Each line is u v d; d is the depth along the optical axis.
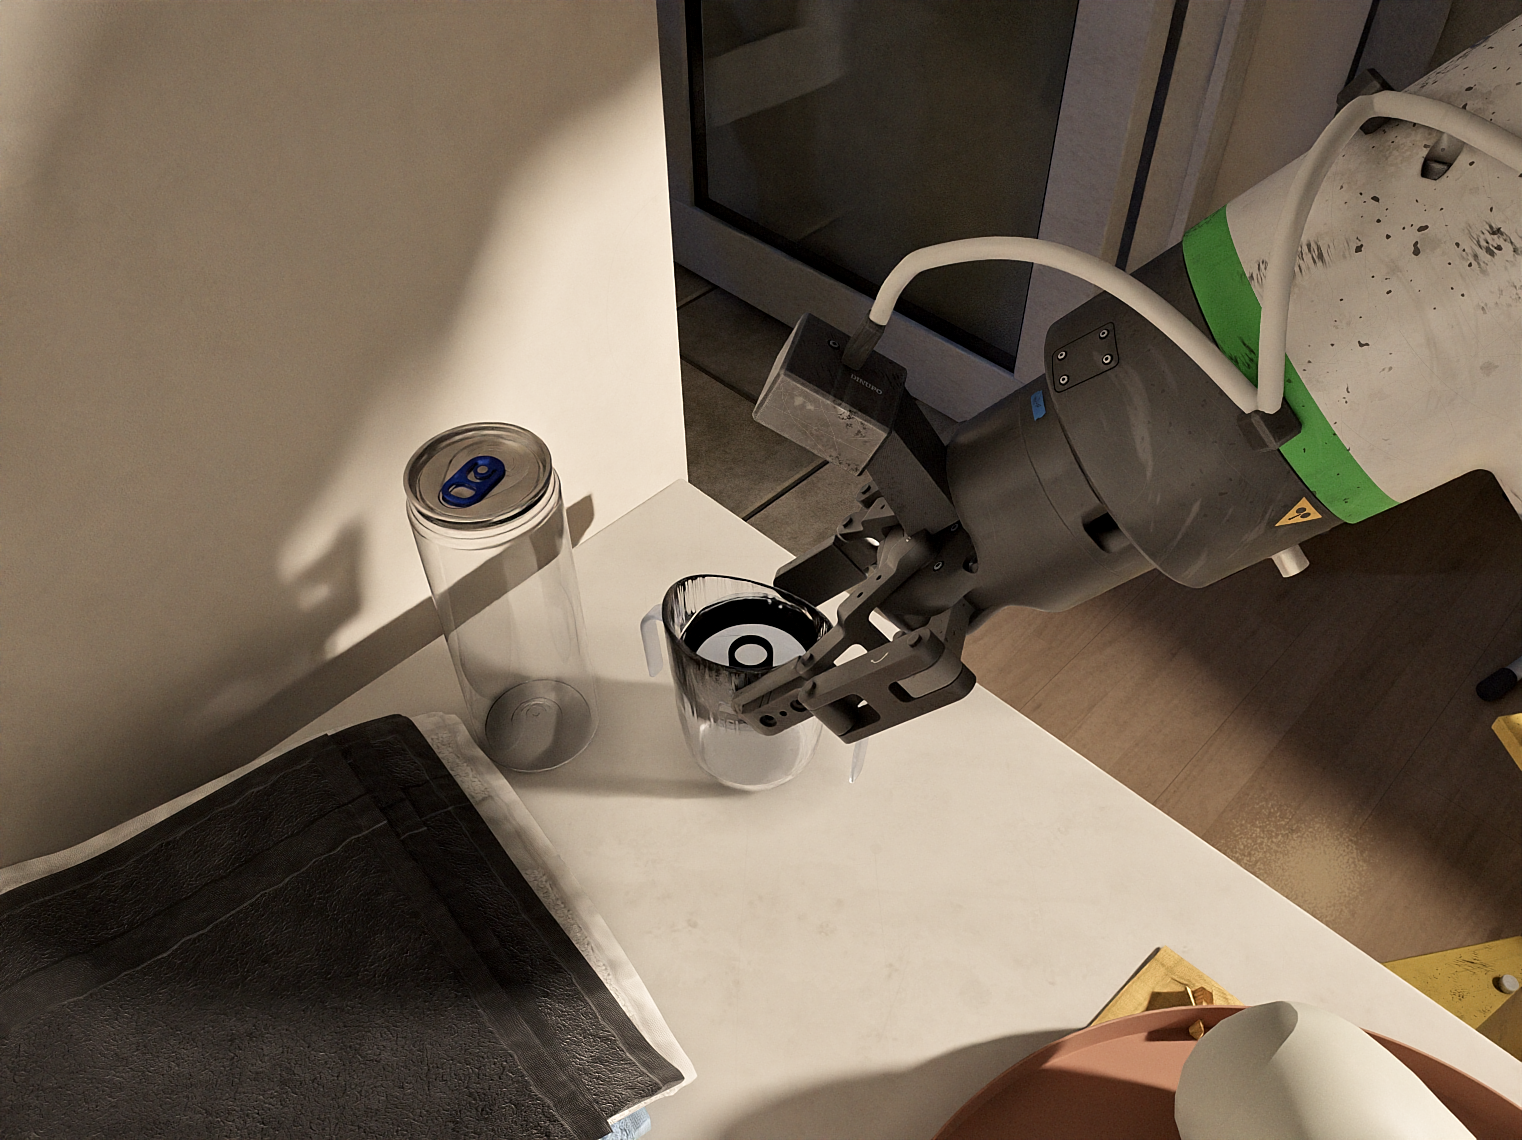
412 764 0.506
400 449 0.571
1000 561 0.390
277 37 0.426
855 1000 0.463
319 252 0.484
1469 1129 0.423
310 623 0.587
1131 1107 0.431
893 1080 0.441
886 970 0.471
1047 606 0.402
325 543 0.567
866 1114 0.433
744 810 0.522
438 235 0.523
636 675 0.573
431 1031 0.414
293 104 0.443
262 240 0.463
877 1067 0.445
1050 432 0.374
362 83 0.459
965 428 0.408
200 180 0.433
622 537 0.637
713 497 1.749
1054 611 0.408
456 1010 0.420
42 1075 0.397
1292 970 0.469
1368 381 0.307
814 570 0.503
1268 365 0.306
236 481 0.512
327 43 0.440
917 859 0.505
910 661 0.384
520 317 0.583
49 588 0.473
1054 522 0.376
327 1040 0.412
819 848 0.509
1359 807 1.381
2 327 0.408
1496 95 0.286
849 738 0.418
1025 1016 0.457
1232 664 1.530
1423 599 1.604
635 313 0.642
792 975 0.470
